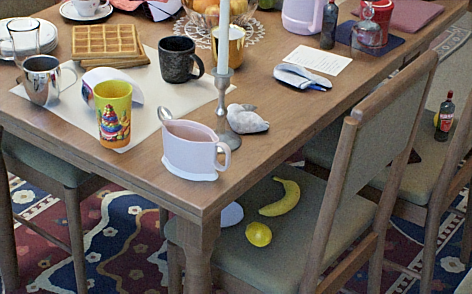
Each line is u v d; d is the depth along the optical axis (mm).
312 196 2068
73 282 2457
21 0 2302
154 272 2506
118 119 1664
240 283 1889
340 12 2323
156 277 2488
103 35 2044
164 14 2208
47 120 1791
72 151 1723
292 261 1861
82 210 2747
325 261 1885
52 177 2167
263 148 1729
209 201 1569
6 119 1824
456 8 2374
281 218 1990
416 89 1713
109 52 1967
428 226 2162
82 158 1718
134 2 2252
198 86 1938
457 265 2581
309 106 1880
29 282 2451
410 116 1770
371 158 1679
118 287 2446
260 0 2291
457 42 3912
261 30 2204
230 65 1991
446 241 2678
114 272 2500
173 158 1626
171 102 1872
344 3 2377
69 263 2527
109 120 1662
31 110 1824
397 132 1746
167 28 2197
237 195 1649
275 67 1980
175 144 1599
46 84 1792
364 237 2109
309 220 1987
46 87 1795
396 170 1922
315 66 2043
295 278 1816
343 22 2268
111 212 2744
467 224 2511
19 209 2740
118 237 2638
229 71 1652
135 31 2074
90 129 1766
